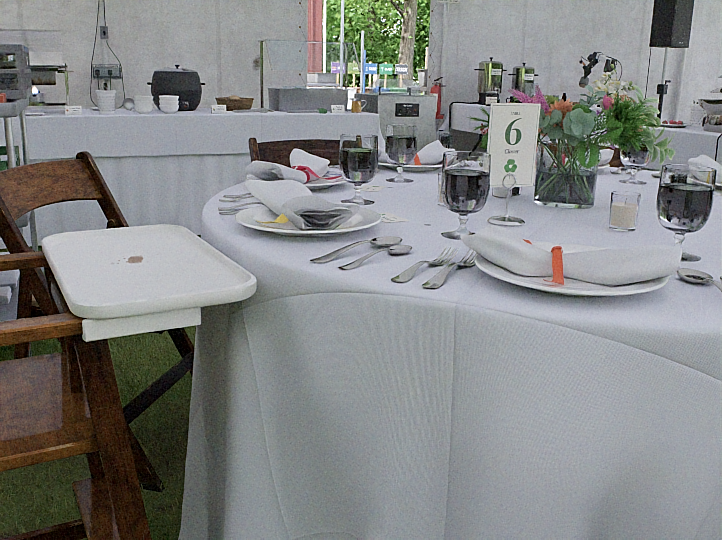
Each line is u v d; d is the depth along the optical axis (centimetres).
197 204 435.8
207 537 139.3
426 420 88.9
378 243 110.4
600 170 207.0
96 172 203.4
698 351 77.5
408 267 98.2
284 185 128.5
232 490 110.7
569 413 80.5
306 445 102.6
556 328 79.9
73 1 535.9
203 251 117.3
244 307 106.1
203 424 132.3
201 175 431.5
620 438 80.9
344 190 161.0
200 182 432.7
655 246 87.0
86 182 201.6
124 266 108.0
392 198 152.1
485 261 94.3
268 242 110.7
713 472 79.4
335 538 107.6
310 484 105.0
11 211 170.3
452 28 662.0
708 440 79.1
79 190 198.3
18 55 238.1
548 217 135.5
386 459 92.2
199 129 421.9
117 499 94.6
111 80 561.1
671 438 79.8
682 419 79.3
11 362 117.5
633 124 131.0
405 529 92.3
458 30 664.7
